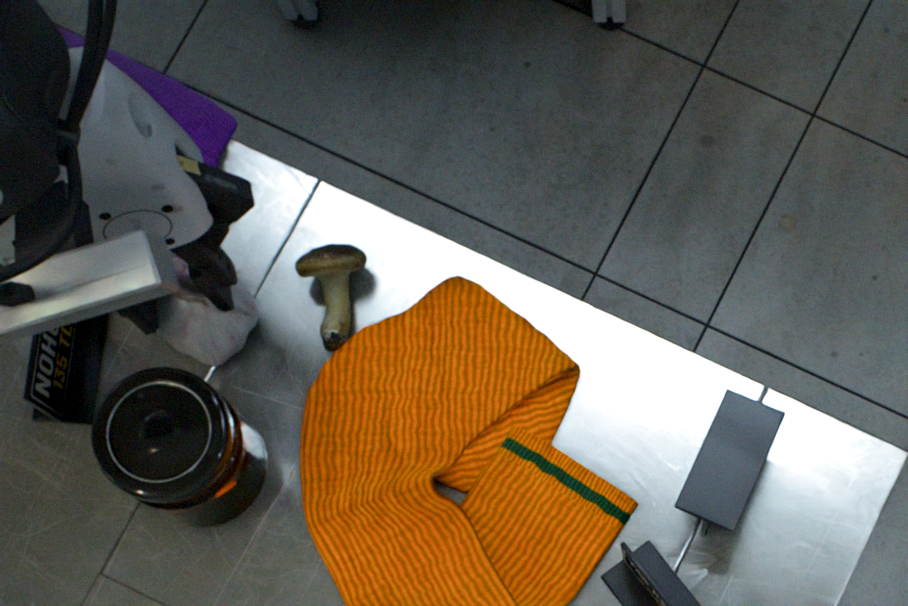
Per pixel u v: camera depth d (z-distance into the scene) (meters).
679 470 0.810
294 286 0.828
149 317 0.769
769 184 1.790
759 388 0.818
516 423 0.811
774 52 1.817
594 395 0.817
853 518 0.806
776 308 1.765
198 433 0.729
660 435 0.814
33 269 0.615
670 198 1.787
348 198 0.837
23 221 0.627
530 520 0.803
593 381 0.819
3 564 0.804
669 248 1.777
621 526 0.803
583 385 0.818
